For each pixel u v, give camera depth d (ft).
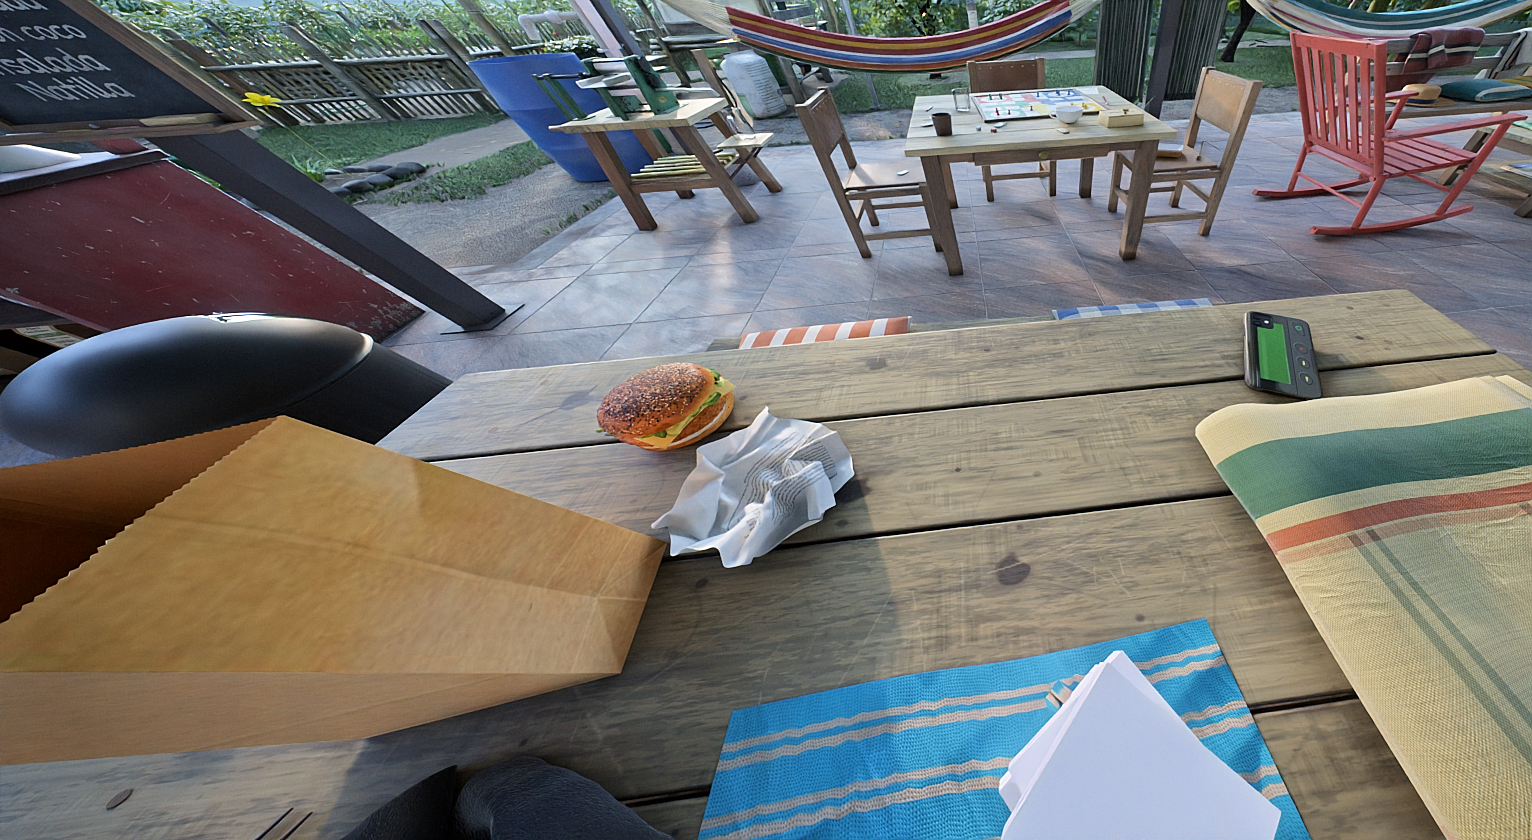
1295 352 1.838
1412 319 2.054
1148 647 1.081
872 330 3.175
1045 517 1.358
